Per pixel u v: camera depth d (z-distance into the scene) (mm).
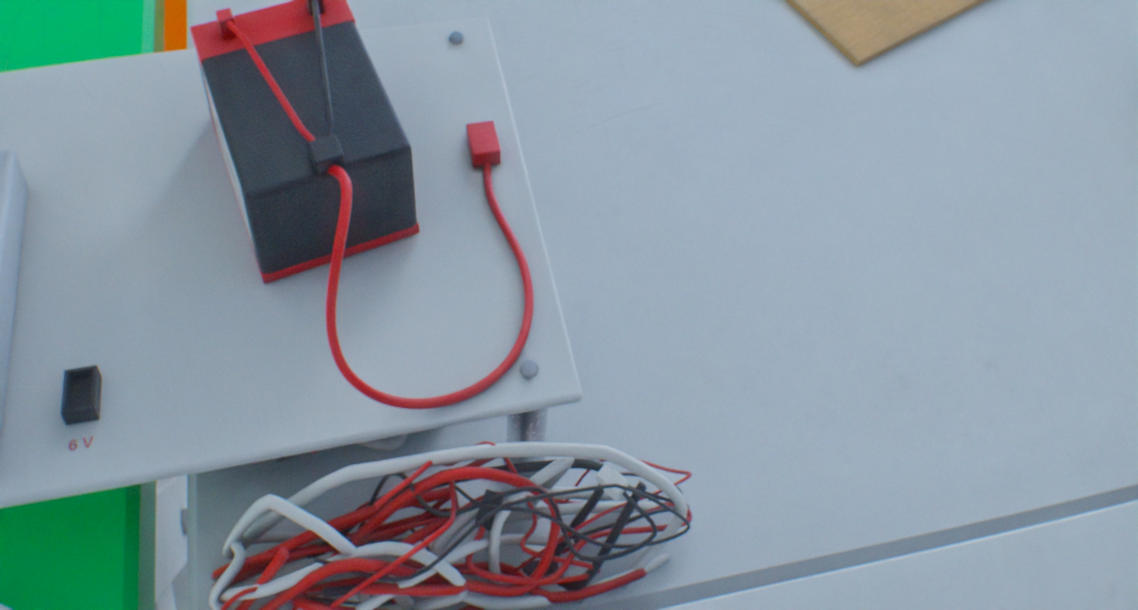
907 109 635
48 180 481
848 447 497
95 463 400
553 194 580
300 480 472
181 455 404
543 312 453
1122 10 705
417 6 666
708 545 464
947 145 619
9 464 398
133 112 509
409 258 466
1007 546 449
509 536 431
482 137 500
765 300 545
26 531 450
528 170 589
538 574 423
